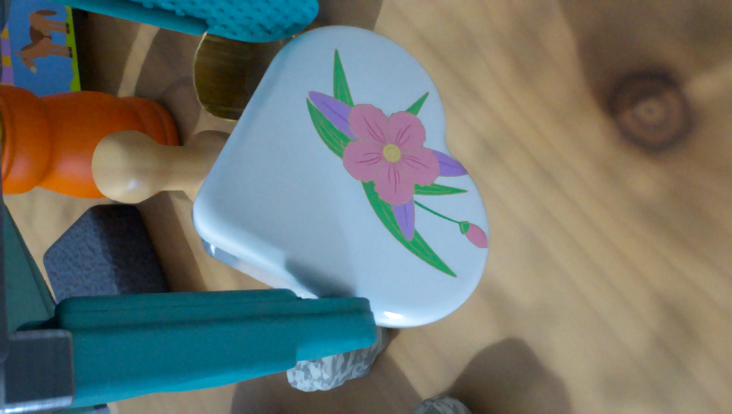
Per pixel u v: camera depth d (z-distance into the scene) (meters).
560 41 0.265
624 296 0.253
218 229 0.170
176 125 0.391
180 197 0.390
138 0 0.173
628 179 0.251
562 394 0.267
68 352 0.116
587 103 0.259
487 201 0.283
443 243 0.188
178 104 0.390
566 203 0.264
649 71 0.247
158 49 0.398
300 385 0.301
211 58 0.337
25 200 0.481
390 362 0.312
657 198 0.246
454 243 0.190
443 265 0.187
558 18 0.265
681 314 0.243
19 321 0.636
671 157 0.243
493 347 0.283
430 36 0.297
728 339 0.235
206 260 0.379
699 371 0.240
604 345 0.258
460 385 0.292
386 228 0.182
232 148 0.176
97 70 0.431
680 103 0.241
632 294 0.252
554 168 0.267
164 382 0.126
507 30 0.277
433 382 0.299
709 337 0.238
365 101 0.191
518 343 0.277
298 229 0.174
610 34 0.254
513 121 0.276
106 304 0.124
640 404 0.251
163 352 0.127
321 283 0.175
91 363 0.119
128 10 0.173
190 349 0.130
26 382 0.110
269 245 0.172
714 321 0.237
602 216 0.257
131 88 0.413
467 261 0.190
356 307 0.160
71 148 0.342
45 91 0.398
